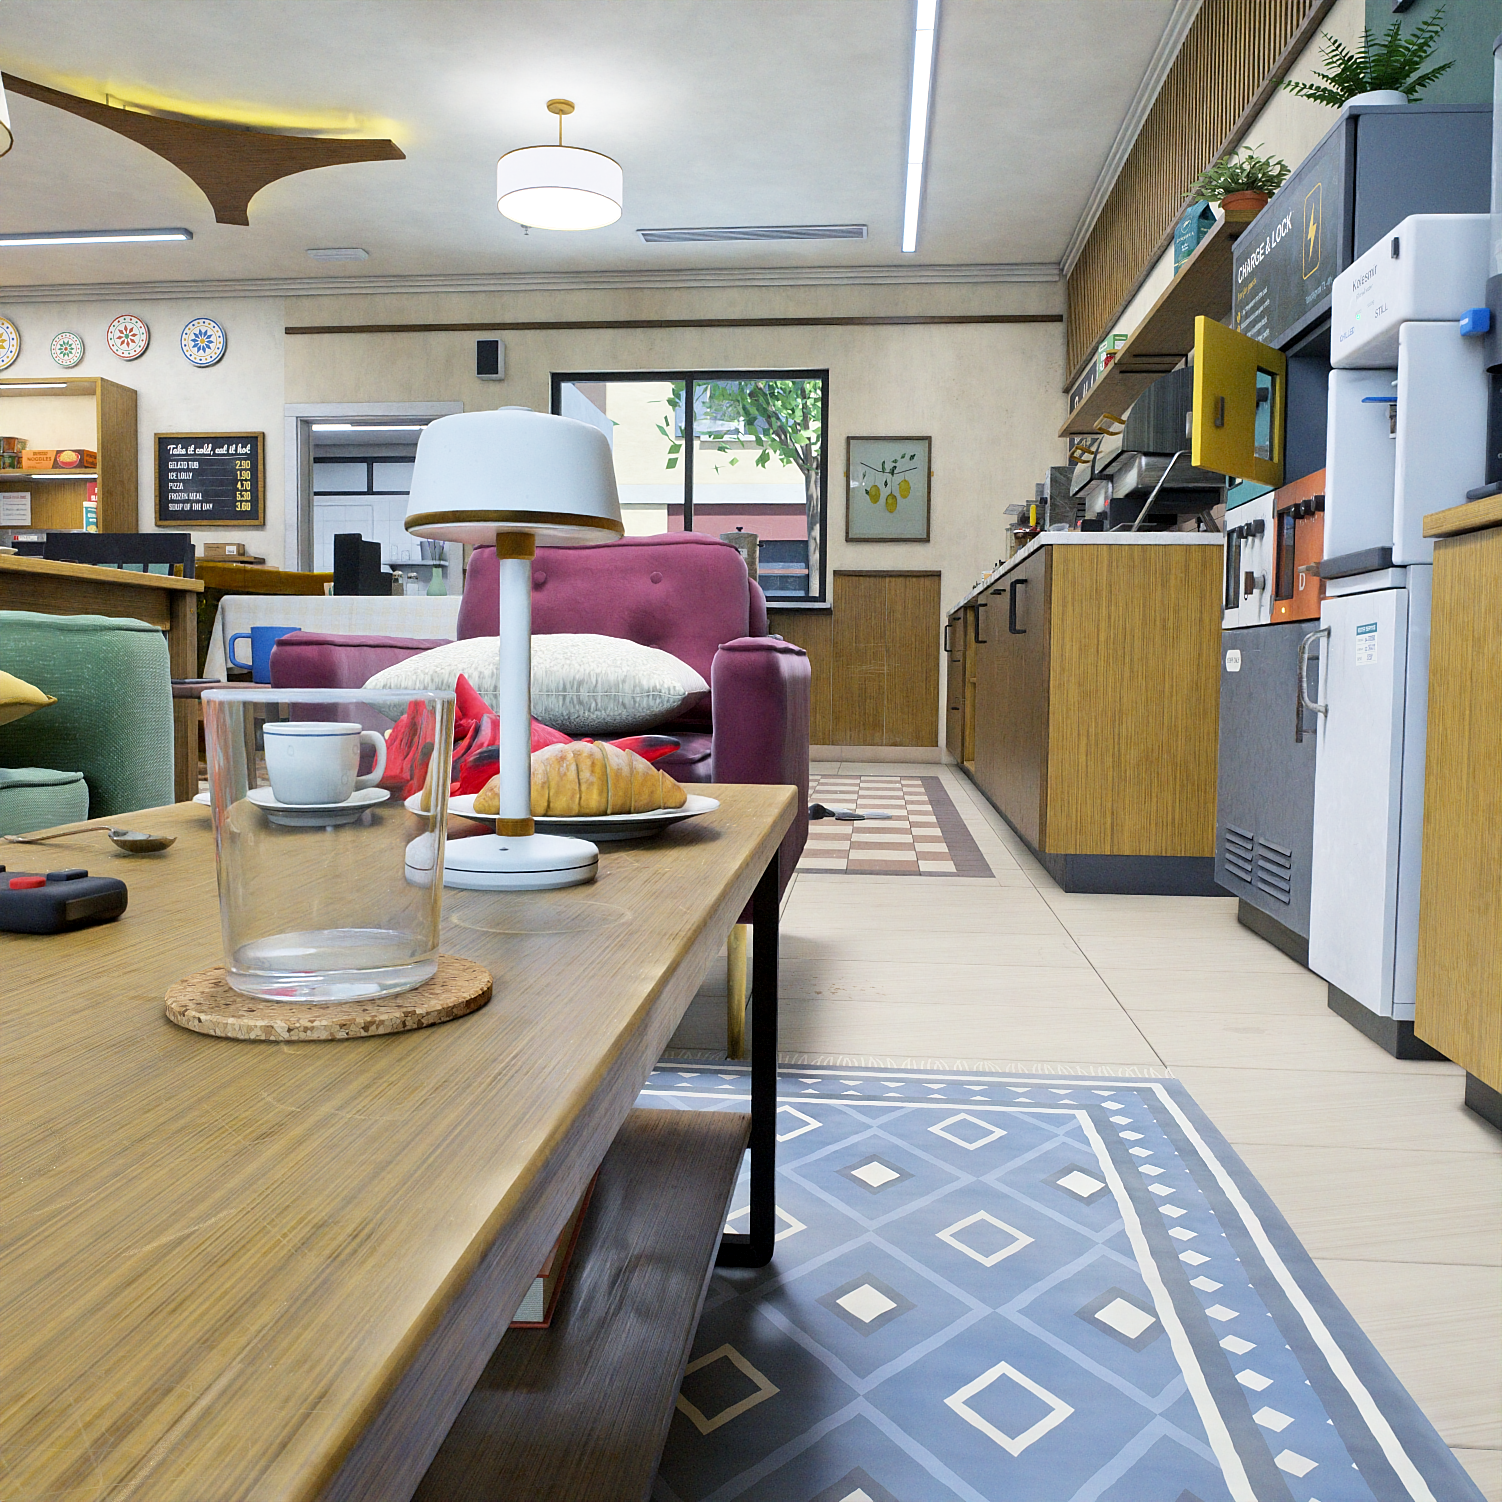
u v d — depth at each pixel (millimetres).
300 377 8170
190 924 540
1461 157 2158
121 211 6876
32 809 1353
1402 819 1870
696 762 1839
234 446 8220
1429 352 1831
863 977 2385
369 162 6192
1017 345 7740
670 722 2286
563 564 2336
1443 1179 1445
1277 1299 1153
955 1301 1146
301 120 5712
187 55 5096
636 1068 404
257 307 8173
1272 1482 888
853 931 2805
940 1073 1801
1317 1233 1302
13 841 779
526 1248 277
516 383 8041
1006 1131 1575
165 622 2902
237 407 8220
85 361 8301
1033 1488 880
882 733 7929
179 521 8270
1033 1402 986
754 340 7887
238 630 3830
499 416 616
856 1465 905
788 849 1909
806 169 6238
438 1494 636
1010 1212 1339
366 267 7841
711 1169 1059
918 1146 1523
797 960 2520
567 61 5138
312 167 6009
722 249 7451
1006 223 6958
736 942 1857
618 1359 764
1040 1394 997
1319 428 2549
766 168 6231
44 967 460
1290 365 2548
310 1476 174
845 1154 1497
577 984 446
